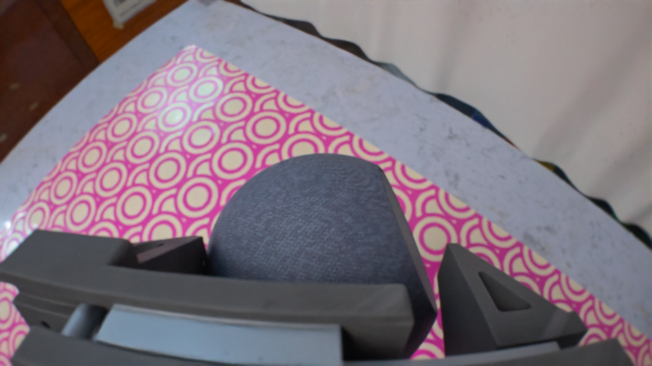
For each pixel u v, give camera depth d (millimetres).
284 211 96
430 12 443
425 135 530
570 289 408
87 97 588
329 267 87
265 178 111
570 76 361
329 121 541
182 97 572
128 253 60
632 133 342
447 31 452
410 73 577
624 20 256
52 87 954
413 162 507
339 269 87
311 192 99
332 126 536
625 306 389
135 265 62
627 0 237
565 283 413
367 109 554
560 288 410
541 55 377
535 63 394
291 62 608
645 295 393
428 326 103
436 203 475
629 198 425
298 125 538
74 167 508
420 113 551
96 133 541
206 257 110
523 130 490
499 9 387
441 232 454
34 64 840
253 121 543
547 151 487
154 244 88
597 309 391
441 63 512
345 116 547
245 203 105
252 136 529
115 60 638
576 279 415
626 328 372
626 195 429
